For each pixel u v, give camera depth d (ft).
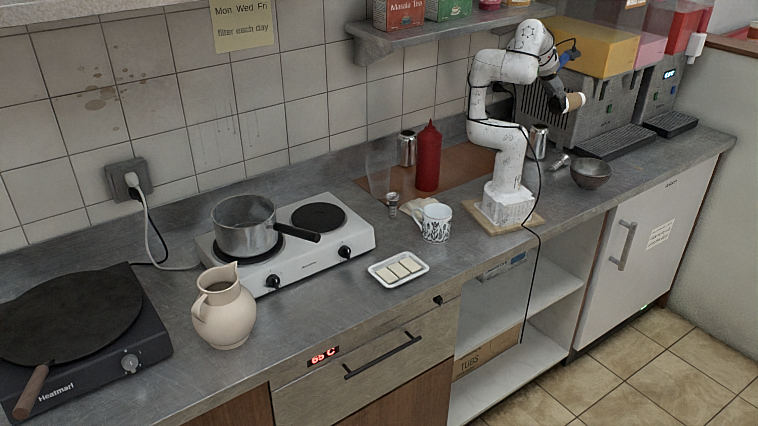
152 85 4.783
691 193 7.441
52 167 4.612
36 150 4.485
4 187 4.470
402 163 6.487
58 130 4.513
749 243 7.554
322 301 4.635
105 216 5.056
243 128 5.464
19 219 4.643
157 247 5.251
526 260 7.311
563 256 7.148
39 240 4.813
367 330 4.533
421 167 5.939
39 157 4.521
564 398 7.458
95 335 3.893
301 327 4.386
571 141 6.769
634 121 7.438
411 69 6.359
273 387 4.330
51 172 4.624
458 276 4.946
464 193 6.070
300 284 4.813
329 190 6.119
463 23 5.589
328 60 5.677
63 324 3.985
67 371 3.703
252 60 5.205
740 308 7.938
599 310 7.402
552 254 7.293
